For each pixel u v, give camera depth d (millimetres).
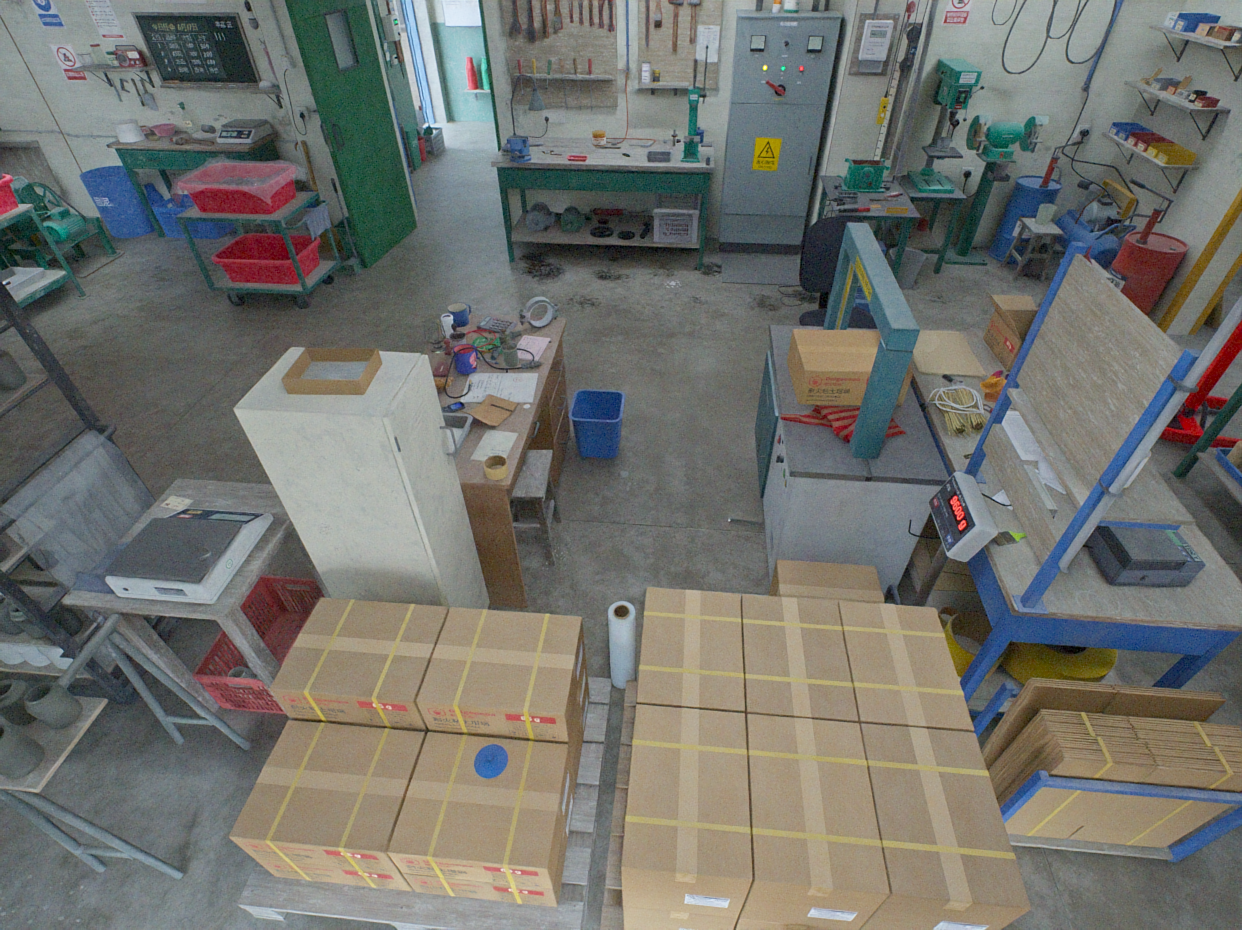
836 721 1612
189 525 1926
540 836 1658
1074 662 2205
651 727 1601
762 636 1799
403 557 2017
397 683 1806
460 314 3010
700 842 1405
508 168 4884
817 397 2554
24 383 1913
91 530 2191
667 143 5178
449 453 2065
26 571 2340
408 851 1632
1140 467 1579
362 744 1840
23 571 2340
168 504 2155
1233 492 3018
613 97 5069
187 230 4384
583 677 2082
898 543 2474
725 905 1483
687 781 1502
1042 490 1822
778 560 2423
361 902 1827
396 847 1639
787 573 2376
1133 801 1822
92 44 5097
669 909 1548
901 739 1577
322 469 1785
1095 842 2030
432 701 1765
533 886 1709
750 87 4679
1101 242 4756
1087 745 1727
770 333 3018
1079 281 1649
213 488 2215
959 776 1510
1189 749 1718
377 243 5346
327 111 4542
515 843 1646
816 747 1562
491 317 3086
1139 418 1393
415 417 1808
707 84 4950
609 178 4862
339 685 1801
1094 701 1881
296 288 4625
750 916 1525
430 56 8281
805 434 2435
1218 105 4045
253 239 4897
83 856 1901
